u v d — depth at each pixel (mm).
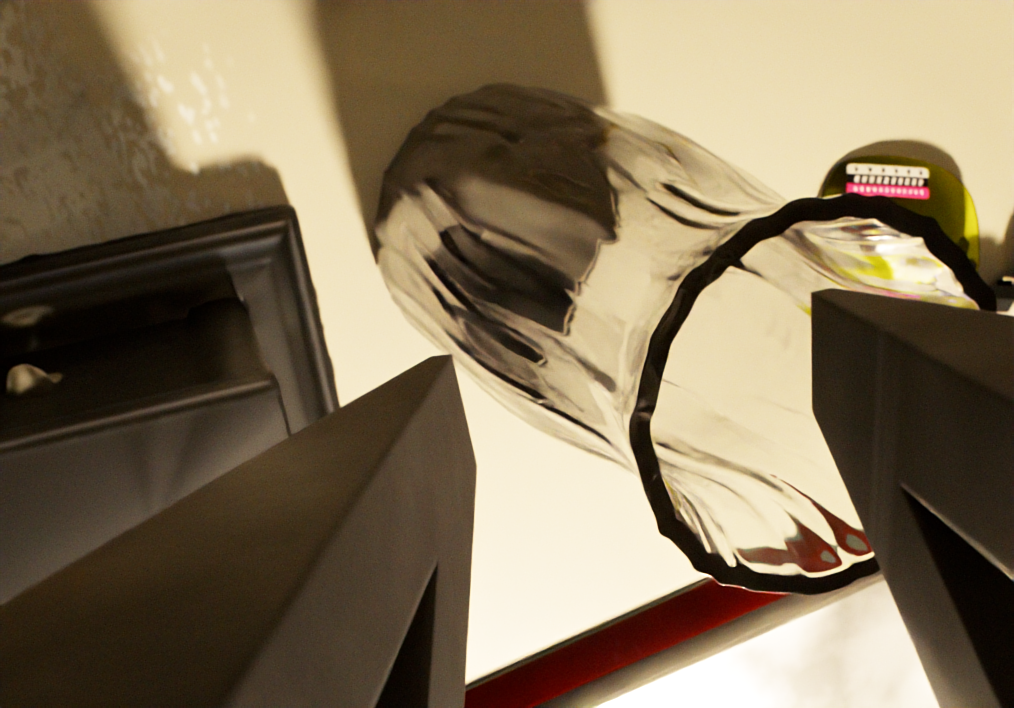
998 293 419
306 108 346
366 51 343
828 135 392
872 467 83
